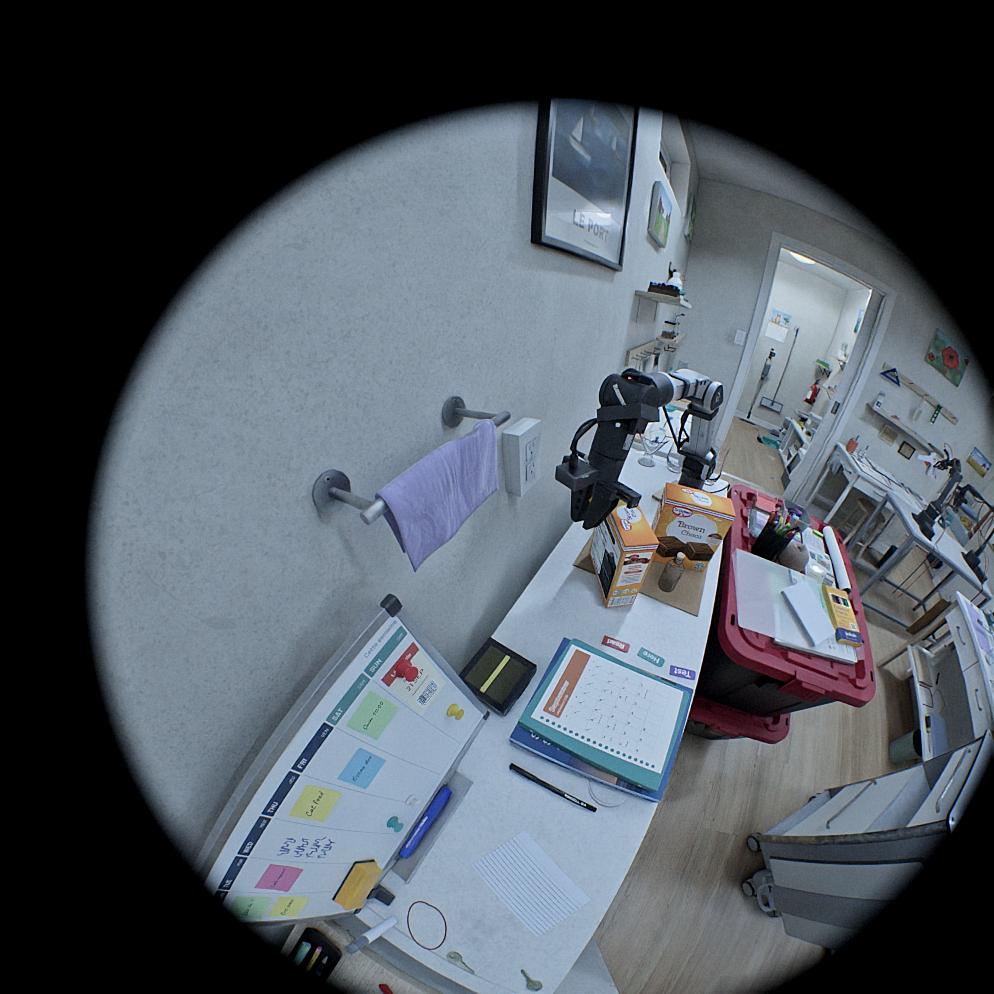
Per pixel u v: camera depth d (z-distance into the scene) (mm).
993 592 946
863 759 915
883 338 976
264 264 73
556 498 797
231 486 132
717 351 1765
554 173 196
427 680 306
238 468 133
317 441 188
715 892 662
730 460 2693
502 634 569
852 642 529
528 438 461
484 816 362
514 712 475
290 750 160
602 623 595
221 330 76
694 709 817
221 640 147
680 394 442
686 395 453
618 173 286
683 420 647
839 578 673
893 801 373
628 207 384
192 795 101
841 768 914
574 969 337
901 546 1077
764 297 1293
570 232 306
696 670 533
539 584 649
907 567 1915
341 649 208
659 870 752
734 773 984
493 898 277
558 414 603
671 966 462
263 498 161
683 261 1245
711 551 634
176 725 102
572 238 322
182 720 108
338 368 173
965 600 689
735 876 693
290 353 131
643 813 372
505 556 632
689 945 519
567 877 306
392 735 268
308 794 173
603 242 403
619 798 389
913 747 739
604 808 379
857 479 1429
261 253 65
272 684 203
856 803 521
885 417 1274
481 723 436
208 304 58
